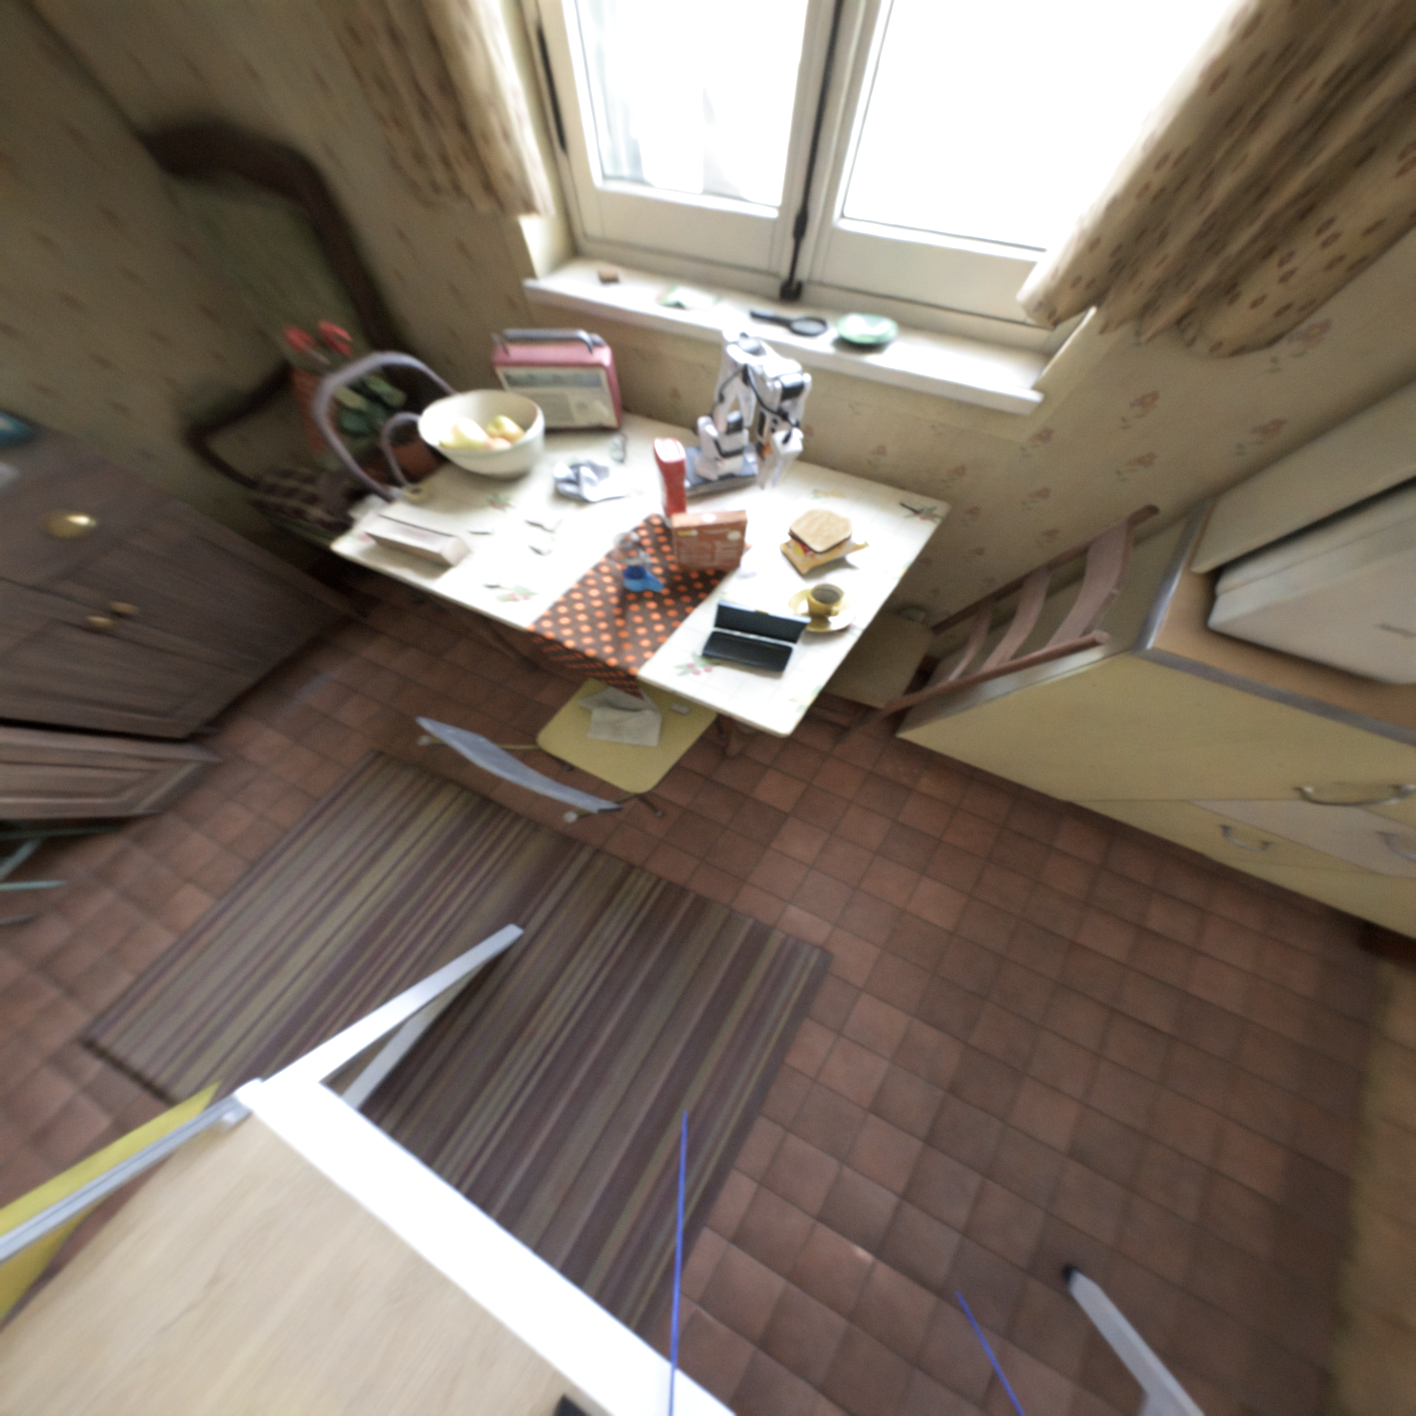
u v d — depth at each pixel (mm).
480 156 613
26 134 763
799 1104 1010
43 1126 1029
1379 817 662
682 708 936
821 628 662
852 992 1097
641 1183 957
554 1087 1029
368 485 888
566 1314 430
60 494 854
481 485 834
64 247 852
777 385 492
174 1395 385
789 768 1336
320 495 1039
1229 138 373
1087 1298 840
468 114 544
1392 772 566
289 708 1464
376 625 1594
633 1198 948
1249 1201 927
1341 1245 897
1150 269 432
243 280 947
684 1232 924
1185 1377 831
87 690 1068
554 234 746
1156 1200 931
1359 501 454
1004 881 1192
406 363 823
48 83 753
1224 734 638
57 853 1288
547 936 1159
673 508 708
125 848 1288
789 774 1331
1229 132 368
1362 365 465
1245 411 537
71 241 854
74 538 902
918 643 994
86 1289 414
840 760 1342
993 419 667
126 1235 428
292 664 1535
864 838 1247
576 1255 914
